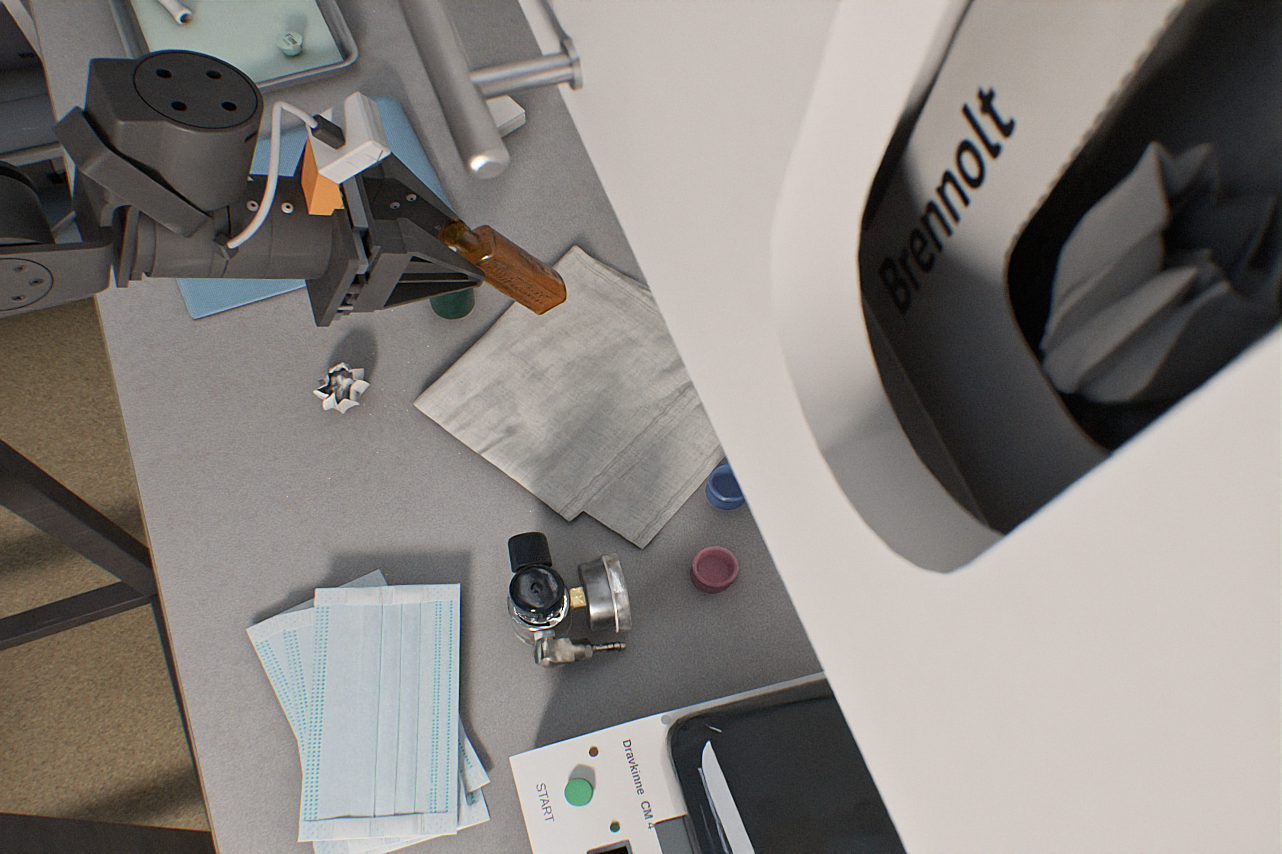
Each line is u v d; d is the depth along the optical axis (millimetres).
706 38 180
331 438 811
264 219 579
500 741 726
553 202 910
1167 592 109
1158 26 142
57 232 572
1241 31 159
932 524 181
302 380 829
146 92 495
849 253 190
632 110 236
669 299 259
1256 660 99
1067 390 189
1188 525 102
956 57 189
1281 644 95
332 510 787
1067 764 141
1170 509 104
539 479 794
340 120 551
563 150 933
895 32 142
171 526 776
